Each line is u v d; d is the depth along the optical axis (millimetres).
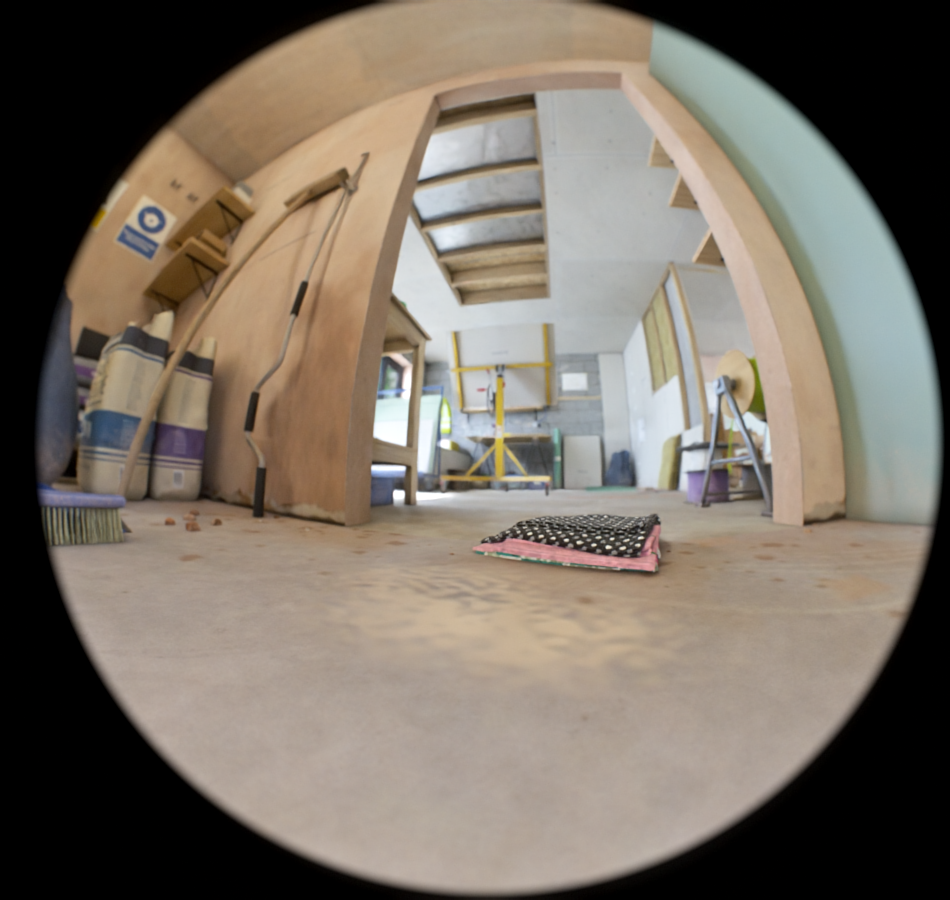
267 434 678
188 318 990
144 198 668
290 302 744
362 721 85
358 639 155
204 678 76
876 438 270
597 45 630
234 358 781
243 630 130
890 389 229
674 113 568
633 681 113
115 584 107
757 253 460
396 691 110
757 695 73
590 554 345
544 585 280
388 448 1063
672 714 82
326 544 404
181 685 64
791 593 157
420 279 2970
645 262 2465
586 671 129
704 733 65
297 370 682
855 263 245
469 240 2496
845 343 327
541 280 3252
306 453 633
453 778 62
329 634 155
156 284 860
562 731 85
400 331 1196
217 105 627
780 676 78
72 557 99
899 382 206
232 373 770
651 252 2305
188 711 53
